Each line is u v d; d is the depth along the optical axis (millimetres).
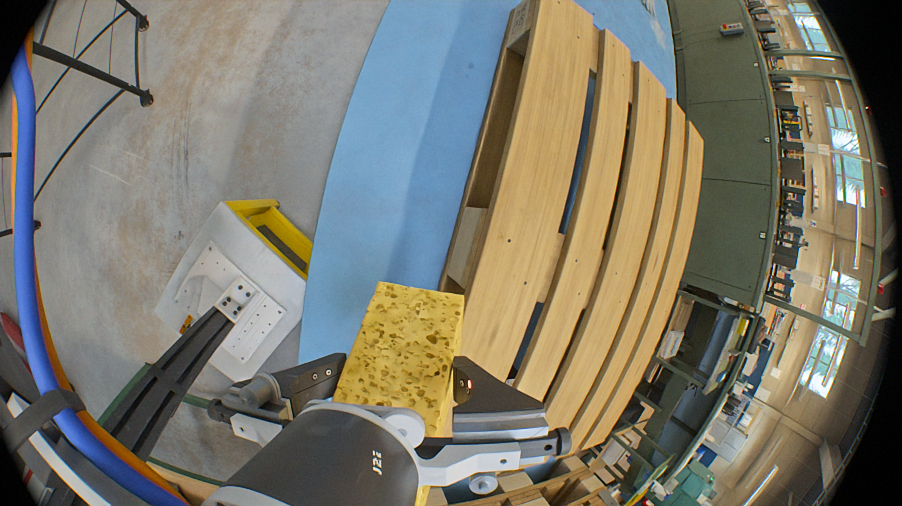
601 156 465
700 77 1154
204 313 403
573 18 377
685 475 2914
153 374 221
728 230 1083
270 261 535
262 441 89
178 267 465
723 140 1077
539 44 374
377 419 84
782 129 721
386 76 450
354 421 78
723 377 1055
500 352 495
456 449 91
